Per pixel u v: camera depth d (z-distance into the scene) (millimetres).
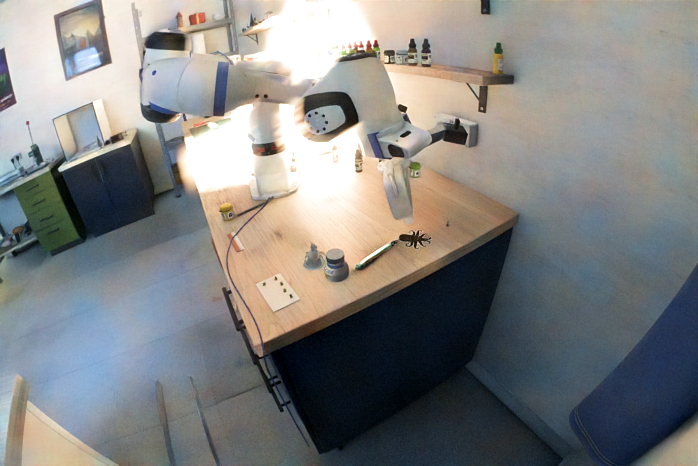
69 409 978
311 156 1170
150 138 2674
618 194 497
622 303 541
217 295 1662
